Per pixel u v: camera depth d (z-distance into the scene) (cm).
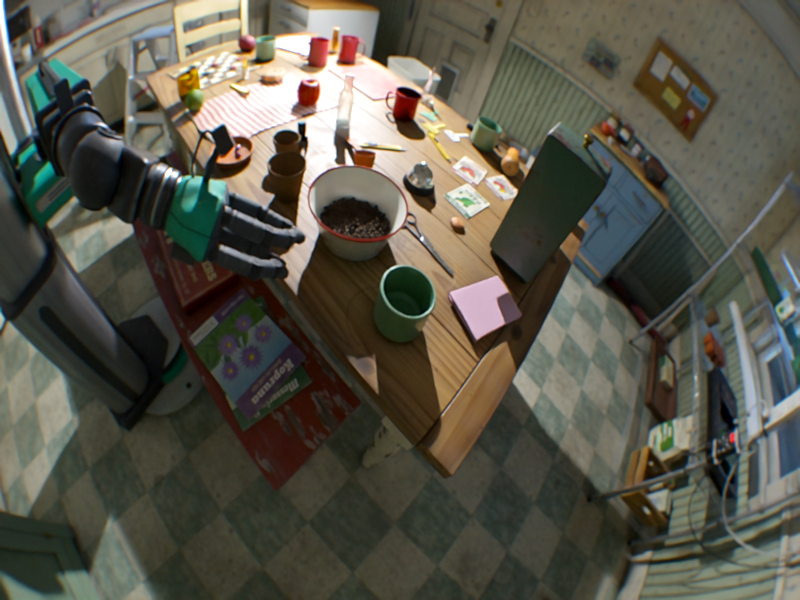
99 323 57.6
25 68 58.0
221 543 78.9
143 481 79.0
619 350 172.8
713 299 152.1
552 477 119.6
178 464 87.2
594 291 195.3
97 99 129.2
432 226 66.1
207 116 69.6
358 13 175.6
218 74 84.2
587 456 128.6
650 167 140.8
